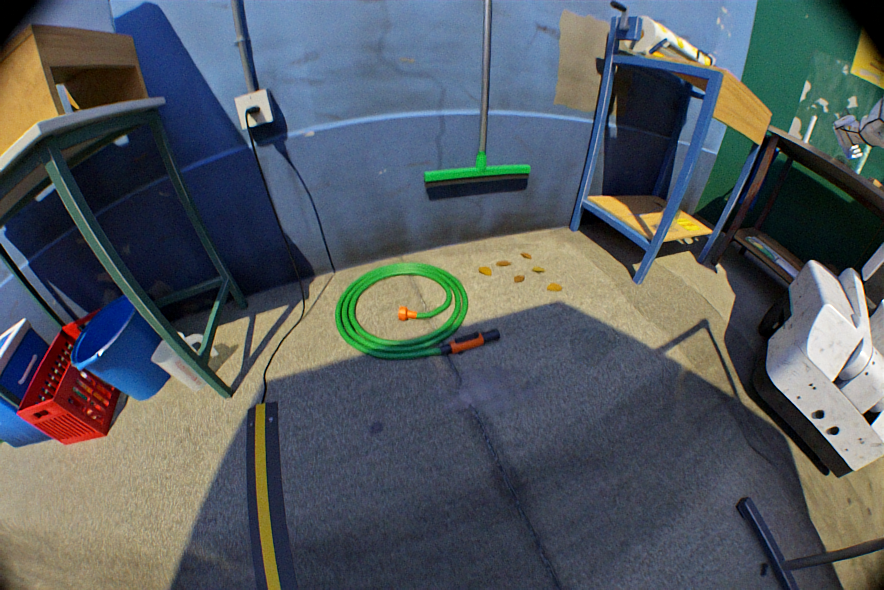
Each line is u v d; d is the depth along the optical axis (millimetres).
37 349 411
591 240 1134
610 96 729
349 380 667
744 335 725
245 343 750
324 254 912
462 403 623
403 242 993
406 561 395
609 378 650
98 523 308
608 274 958
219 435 544
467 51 584
